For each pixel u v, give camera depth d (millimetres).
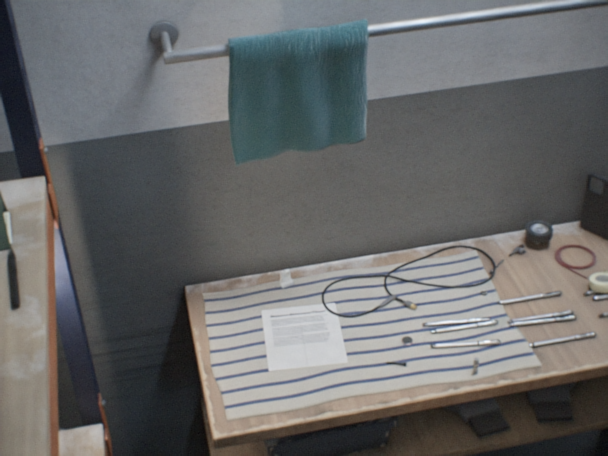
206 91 1929
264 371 1963
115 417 2383
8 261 1463
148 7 1807
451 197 2205
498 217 2267
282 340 2033
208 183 2053
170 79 1899
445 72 2015
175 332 2268
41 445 1171
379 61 1969
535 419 2280
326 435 2138
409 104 2042
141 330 2244
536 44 2021
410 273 2189
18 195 1603
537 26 1997
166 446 2477
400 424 2286
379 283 2166
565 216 2307
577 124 2160
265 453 2234
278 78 1813
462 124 2098
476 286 2143
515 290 2129
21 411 1217
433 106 2057
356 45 1797
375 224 2205
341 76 1832
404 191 2169
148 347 2277
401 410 1888
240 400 1902
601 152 2219
